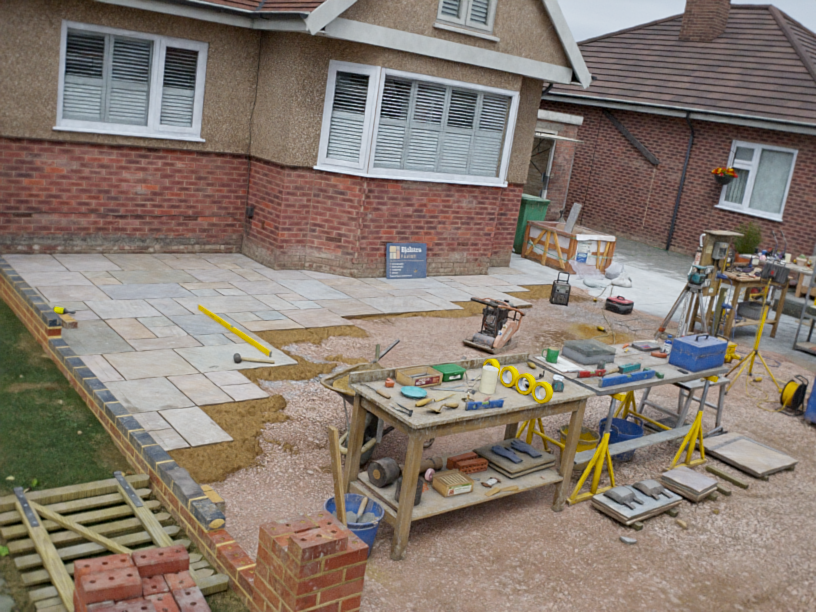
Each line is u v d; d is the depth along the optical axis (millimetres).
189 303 8147
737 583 4486
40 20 8504
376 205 10256
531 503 5100
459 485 4526
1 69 8406
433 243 11034
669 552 4733
